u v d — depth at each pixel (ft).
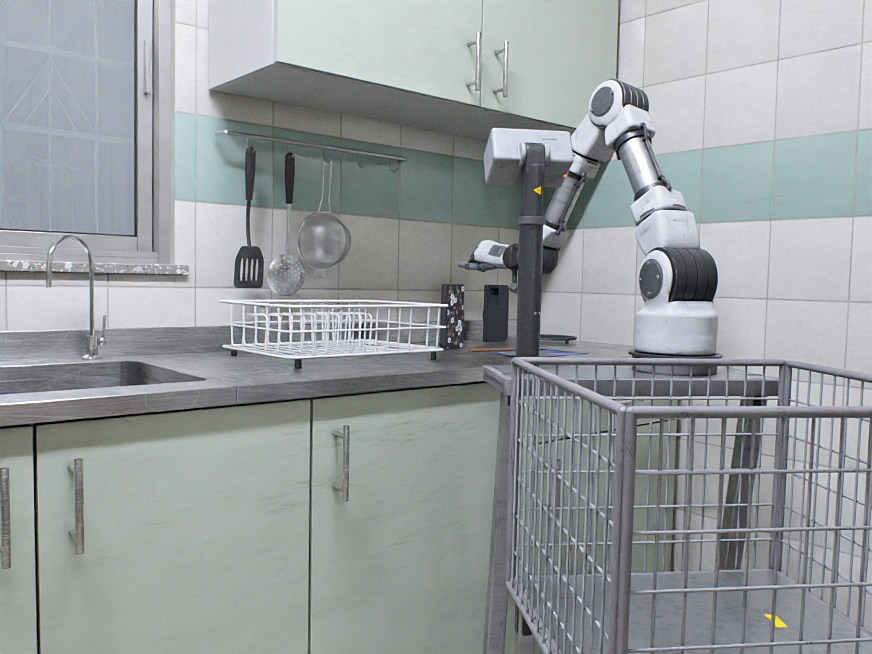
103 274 5.531
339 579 4.725
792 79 6.284
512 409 4.340
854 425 5.994
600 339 7.822
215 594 4.197
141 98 5.808
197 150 5.923
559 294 8.211
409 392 4.989
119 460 3.816
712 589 2.747
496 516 4.758
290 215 6.242
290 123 6.424
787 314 6.371
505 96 6.314
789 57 6.300
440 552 5.255
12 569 3.530
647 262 4.863
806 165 6.220
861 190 5.909
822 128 6.116
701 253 4.838
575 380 4.420
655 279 4.798
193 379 4.584
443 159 7.526
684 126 7.040
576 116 7.113
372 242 7.042
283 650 4.498
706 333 4.740
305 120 6.514
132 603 3.903
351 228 6.884
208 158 5.984
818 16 6.112
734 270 6.713
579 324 8.020
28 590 3.580
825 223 6.120
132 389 3.948
